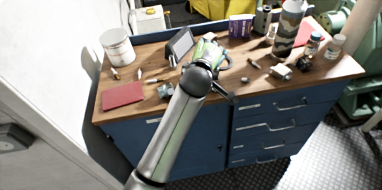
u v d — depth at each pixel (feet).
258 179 4.509
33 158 2.370
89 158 2.537
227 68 2.726
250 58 2.843
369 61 4.214
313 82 2.524
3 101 1.627
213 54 1.855
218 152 3.679
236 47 3.011
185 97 1.437
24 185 2.846
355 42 2.912
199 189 4.469
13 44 1.643
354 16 2.720
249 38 3.120
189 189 4.484
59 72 2.190
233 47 3.016
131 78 2.771
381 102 4.656
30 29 1.867
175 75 2.745
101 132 2.932
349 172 4.462
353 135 4.978
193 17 8.794
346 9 4.219
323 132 5.083
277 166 4.653
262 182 4.465
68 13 2.605
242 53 2.920
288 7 2.235
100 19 3.714
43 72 1.938
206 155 3.689
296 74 2.597
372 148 4.748
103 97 2.556
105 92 2.606
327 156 4.710
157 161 1.383
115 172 3.163
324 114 3.275
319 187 4.321
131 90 2.595
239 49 2.978
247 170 4.646
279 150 4.104
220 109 2.678
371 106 4.986
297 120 3.273
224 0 6.367
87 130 2.553
